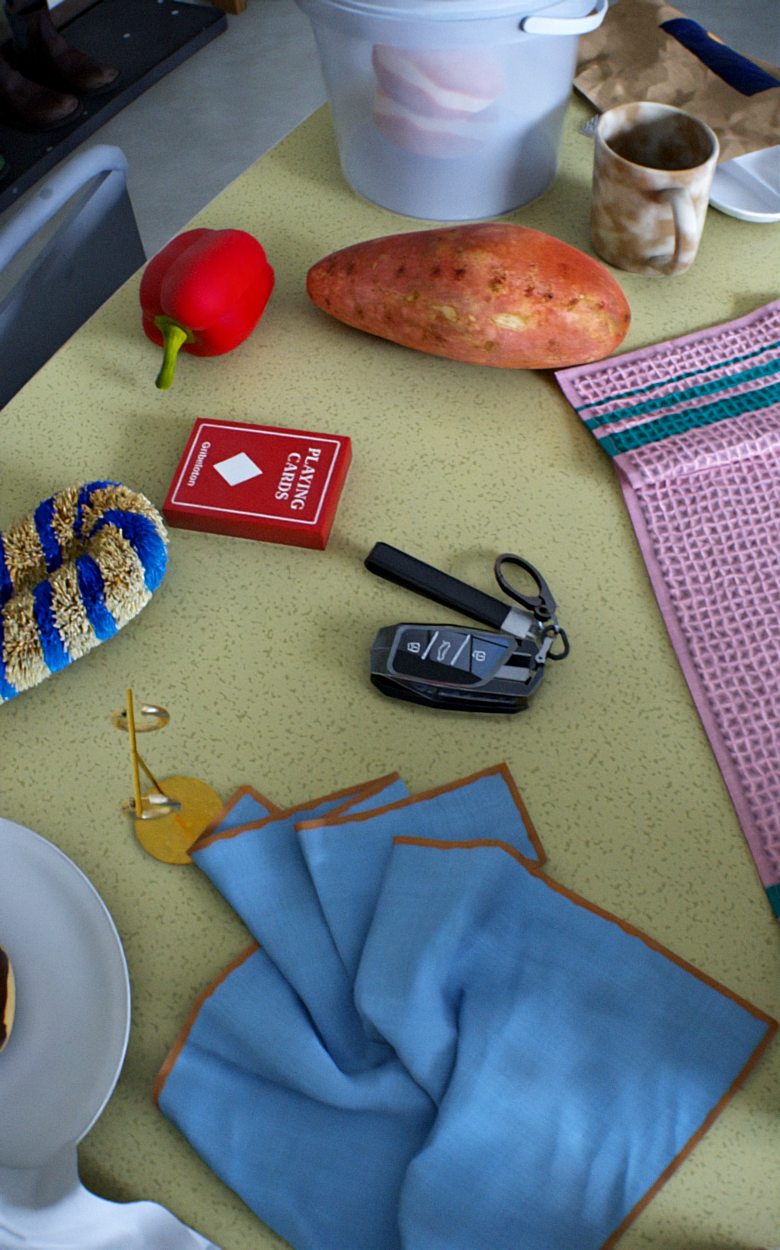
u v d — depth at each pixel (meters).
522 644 0.577
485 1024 0.481
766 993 0.503
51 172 1.952
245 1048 0.488
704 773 0.559
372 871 0.539
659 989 0.506
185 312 0.638
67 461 0.669
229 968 0.518
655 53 0.815
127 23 2.152
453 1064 0.474
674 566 0.612
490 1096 0.468
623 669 0.588
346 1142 0.477
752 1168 0.463
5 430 0.684
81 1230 0.431
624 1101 0.482
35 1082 0.490
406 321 0.648
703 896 0.529
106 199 0.829
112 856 0.552
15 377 0.799
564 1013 0.500
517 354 0.639
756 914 0.522
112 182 0.828
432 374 0.686
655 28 0.828
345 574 0.622
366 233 0.749
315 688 0.591
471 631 0.582
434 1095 0.470
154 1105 0.487
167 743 0.580
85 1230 0.432
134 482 0.658
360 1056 0.499
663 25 0.826
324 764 0.571
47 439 0.678
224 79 2.062
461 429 0.665
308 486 0.627
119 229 0.865
